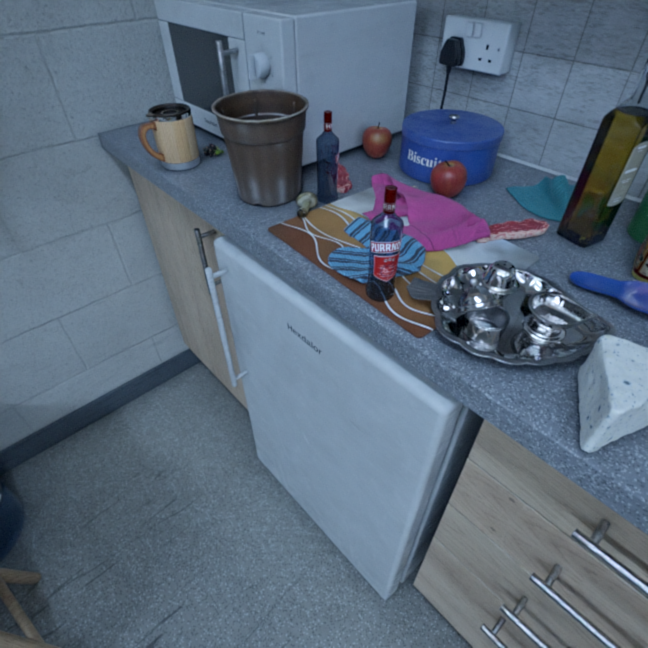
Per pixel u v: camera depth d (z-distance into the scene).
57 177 1.065
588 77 0.775
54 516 1.275
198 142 1.024
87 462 1.404
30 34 0.896
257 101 0.782
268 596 1.123
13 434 1.337
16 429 1.335
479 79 0.921
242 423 1.516
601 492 0.416
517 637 0.754
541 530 0.571
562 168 0.880
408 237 0.670
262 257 0.718
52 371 1.320
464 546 0.744
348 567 1.174
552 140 0.869
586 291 0.606
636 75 0.723
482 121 0.870
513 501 0.587
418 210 0.743
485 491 0.624
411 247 0.658
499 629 0.746
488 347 0.522
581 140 0.830
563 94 0.817
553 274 0.636
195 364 1.716
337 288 0.611
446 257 0.662
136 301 1.398
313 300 0.688
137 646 1.043
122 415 1.540
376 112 0.955
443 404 0.540
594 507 0.484
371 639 1.054
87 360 1.384
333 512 1.047
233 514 1.281
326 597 1.121
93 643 1.047
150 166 0.922
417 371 0.579
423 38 0.970
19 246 1.085
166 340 1.566
